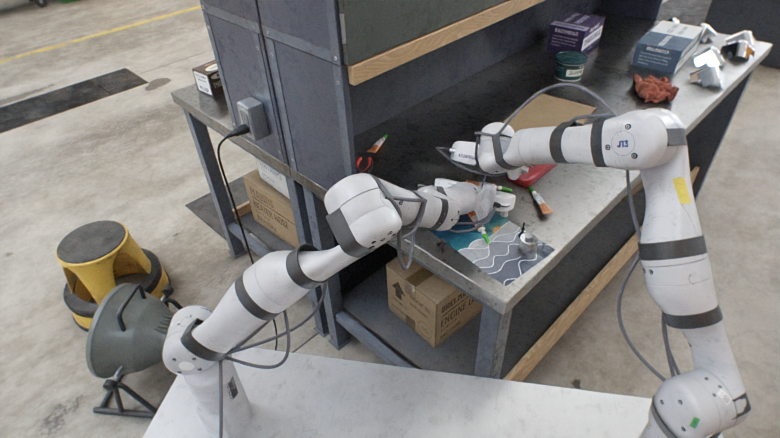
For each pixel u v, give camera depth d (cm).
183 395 113.7
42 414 184.4
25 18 561.4
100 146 334.4
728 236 243.8
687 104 170.2
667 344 82.7
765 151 299.6
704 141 238.3
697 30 198.2
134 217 273.4
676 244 73.8
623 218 224.5
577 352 196.2
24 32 523.7
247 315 80.2
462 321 179.1
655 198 78.9
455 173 143.7
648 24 230.6
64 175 308.6
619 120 75.3
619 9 242.4
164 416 109.9
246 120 143.0
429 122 167.4
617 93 178.4
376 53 111.0
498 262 115.2
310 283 76.8
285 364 119.0
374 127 166.2
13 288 235.1
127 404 186.2
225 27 136.6
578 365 191.7
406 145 156.6
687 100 172.4
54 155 327.6
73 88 408.9
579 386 184.8
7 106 387.5
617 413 106.4
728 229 247.7
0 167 318.7
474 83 189.3
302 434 105.5
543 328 179.5
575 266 202.6
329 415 108.6
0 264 248.3
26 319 220.0
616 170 141.8
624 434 102.9
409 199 79.3
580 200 131.9
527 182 136.2
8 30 530.9
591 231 218.6
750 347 194.9
